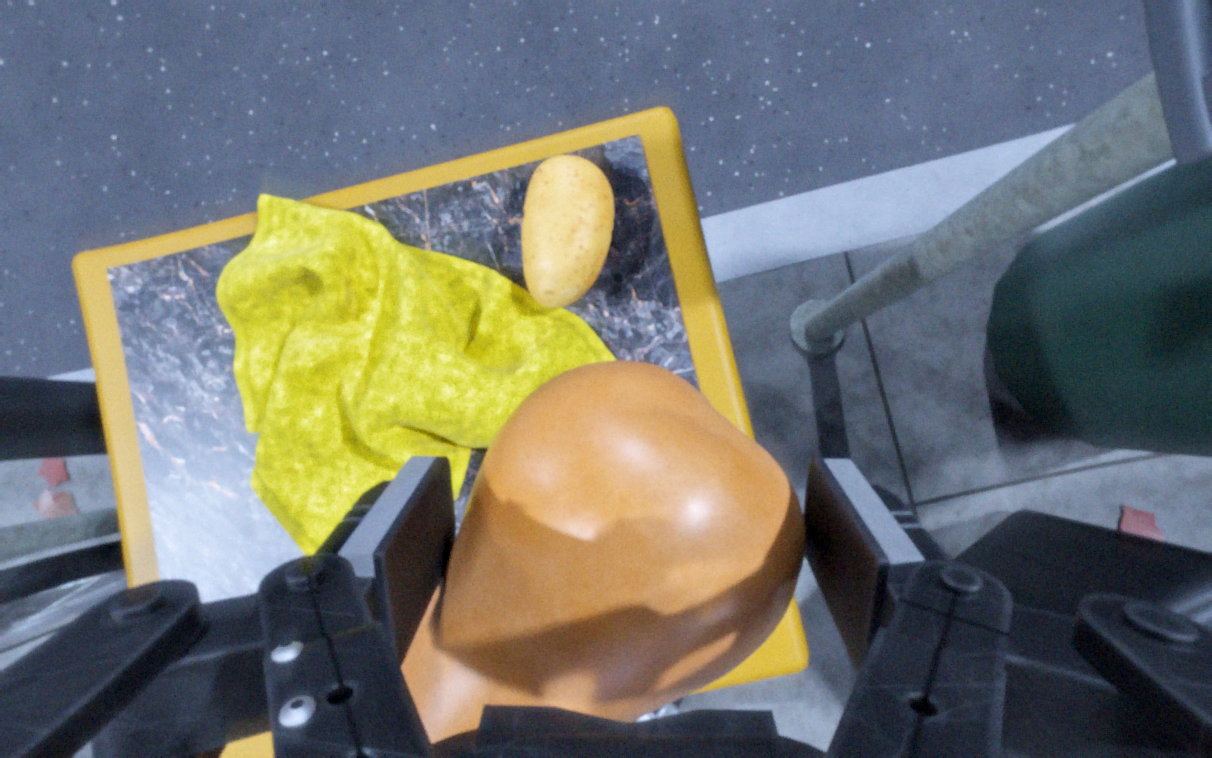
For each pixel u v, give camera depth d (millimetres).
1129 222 1000
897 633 72
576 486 109
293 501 498
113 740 83
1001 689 64
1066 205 561
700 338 489
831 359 1443
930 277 833
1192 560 943
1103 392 1089
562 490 109
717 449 113
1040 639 85
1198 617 895
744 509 109
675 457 109
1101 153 491
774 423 1442
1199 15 362
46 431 796
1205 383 909
